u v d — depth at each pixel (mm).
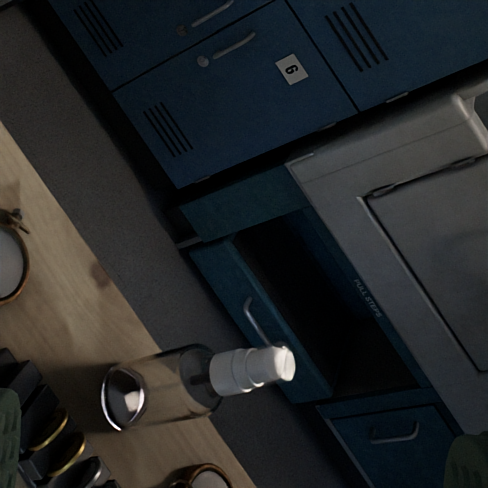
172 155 1688
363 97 1425
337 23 1392
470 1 1270
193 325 1705
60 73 1759
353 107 1442
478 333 1467
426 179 1398
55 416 361
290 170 1527
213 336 1738
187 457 433
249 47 1496
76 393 396
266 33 1467
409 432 1651
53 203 445
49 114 1669
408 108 1389
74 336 412
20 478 352
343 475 1863
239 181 1609
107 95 1772
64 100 1726
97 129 1766
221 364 367
